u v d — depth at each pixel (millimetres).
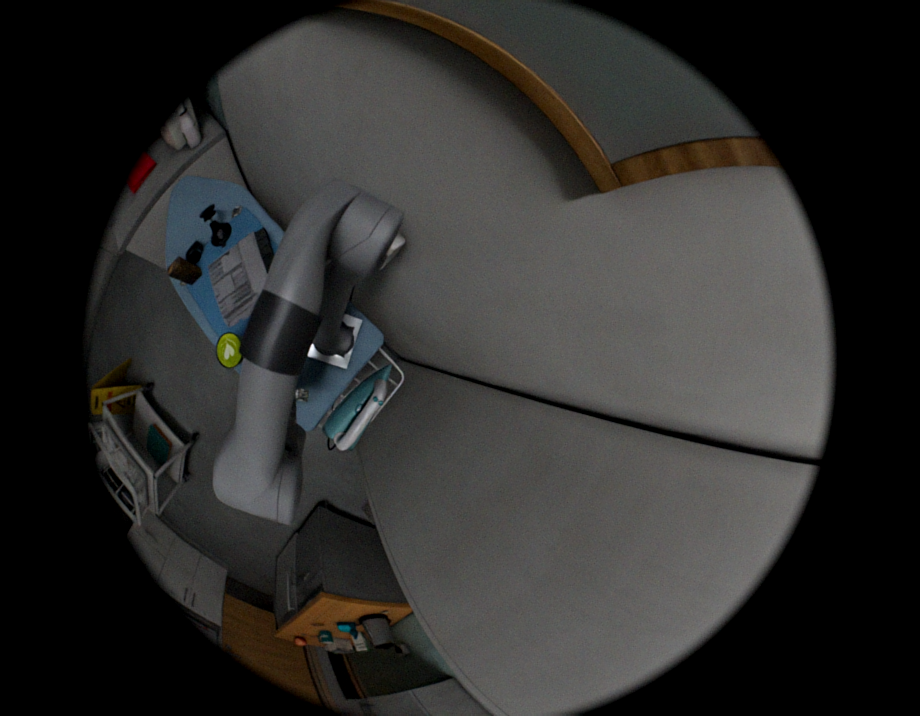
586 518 224
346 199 108
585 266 160
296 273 84
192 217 201
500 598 190
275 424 98
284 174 291
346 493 1339
